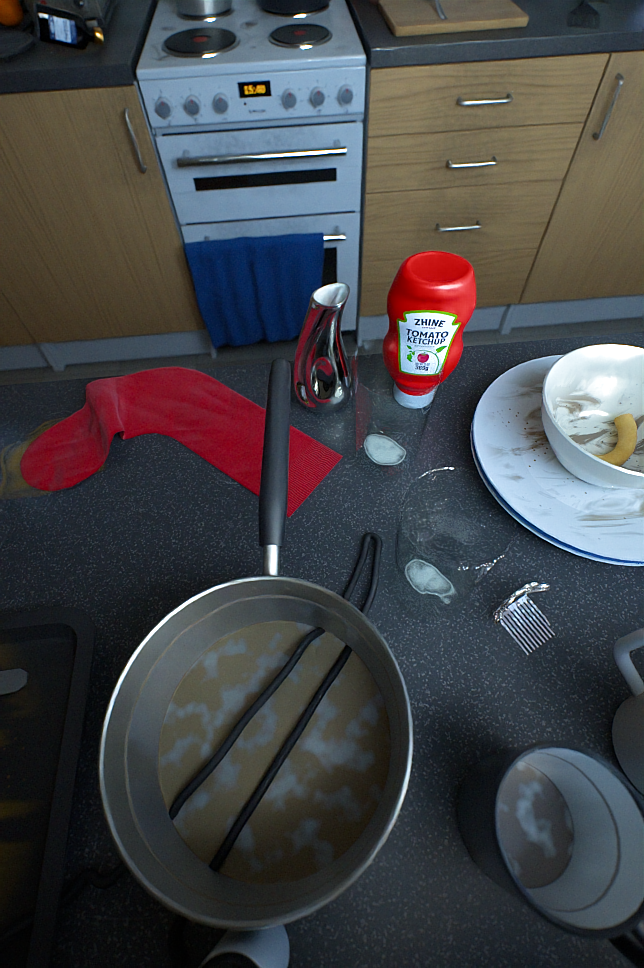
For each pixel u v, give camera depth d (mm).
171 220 1398
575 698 359
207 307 1575
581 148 1334
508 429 472
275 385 378
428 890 302
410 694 363
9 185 1282
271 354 1880
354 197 1388
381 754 336
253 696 360
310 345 450
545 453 462
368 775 330
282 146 1261
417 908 297
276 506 337
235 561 426
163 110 1159
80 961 289
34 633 384
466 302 404
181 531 443
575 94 1225
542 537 406
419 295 393
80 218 1370
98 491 470
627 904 231
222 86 1147
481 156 1329
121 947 291
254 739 345
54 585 418
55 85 1112
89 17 1183
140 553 433
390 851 313
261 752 340
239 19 1282
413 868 308
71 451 493
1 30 1248
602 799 274
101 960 288
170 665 342
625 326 1912
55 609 386
